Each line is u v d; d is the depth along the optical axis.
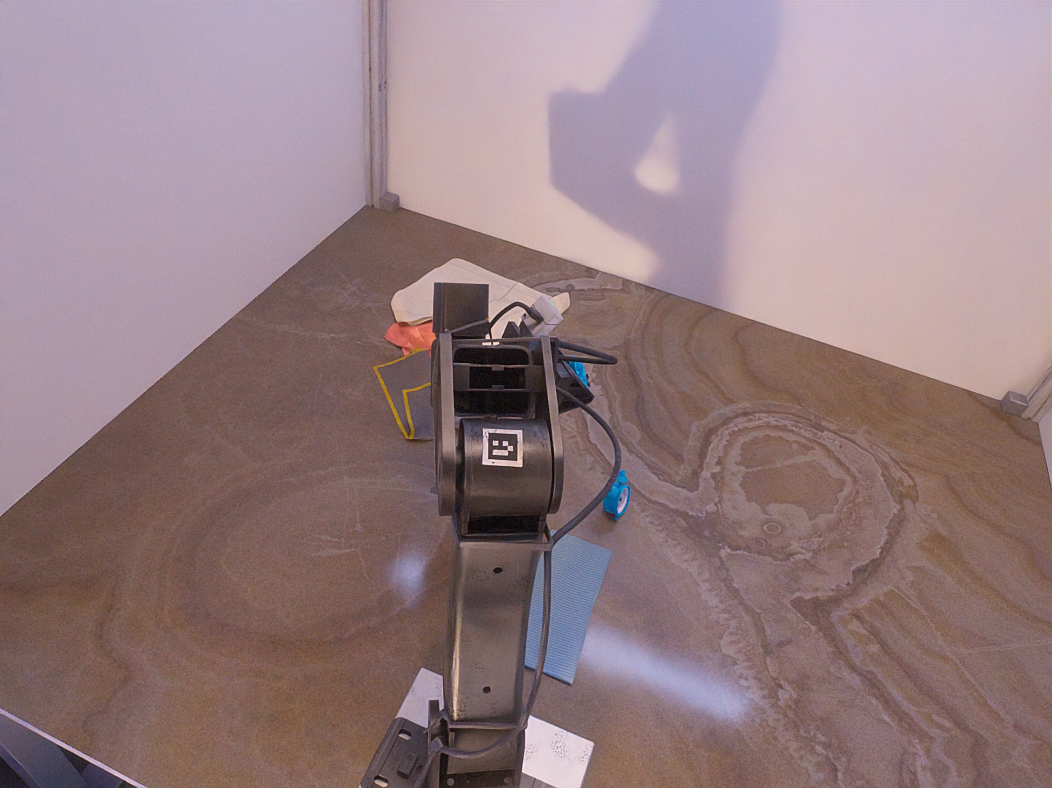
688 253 1.304
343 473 0.967
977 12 0.943
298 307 1.201
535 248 1.413
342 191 1.354
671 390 1.169
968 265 1.142
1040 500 1.094
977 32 0.956
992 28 0.947
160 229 0.948
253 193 1.107
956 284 1.167
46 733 0.692
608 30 1.123
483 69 1.232
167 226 0.959
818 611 0.904
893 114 1.052
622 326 1.274
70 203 0.803
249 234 1.132
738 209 1.223
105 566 0.826
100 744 0.692
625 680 0.808
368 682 0.771
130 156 0.861
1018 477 1.125
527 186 1.338
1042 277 1.112
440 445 0.489
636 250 1.338
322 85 1.180
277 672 0.766
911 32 0.983
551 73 1.196
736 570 0.934
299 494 0.934
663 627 0.862
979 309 1.178
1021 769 0.787
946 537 1.017
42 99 0.728
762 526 0.991
